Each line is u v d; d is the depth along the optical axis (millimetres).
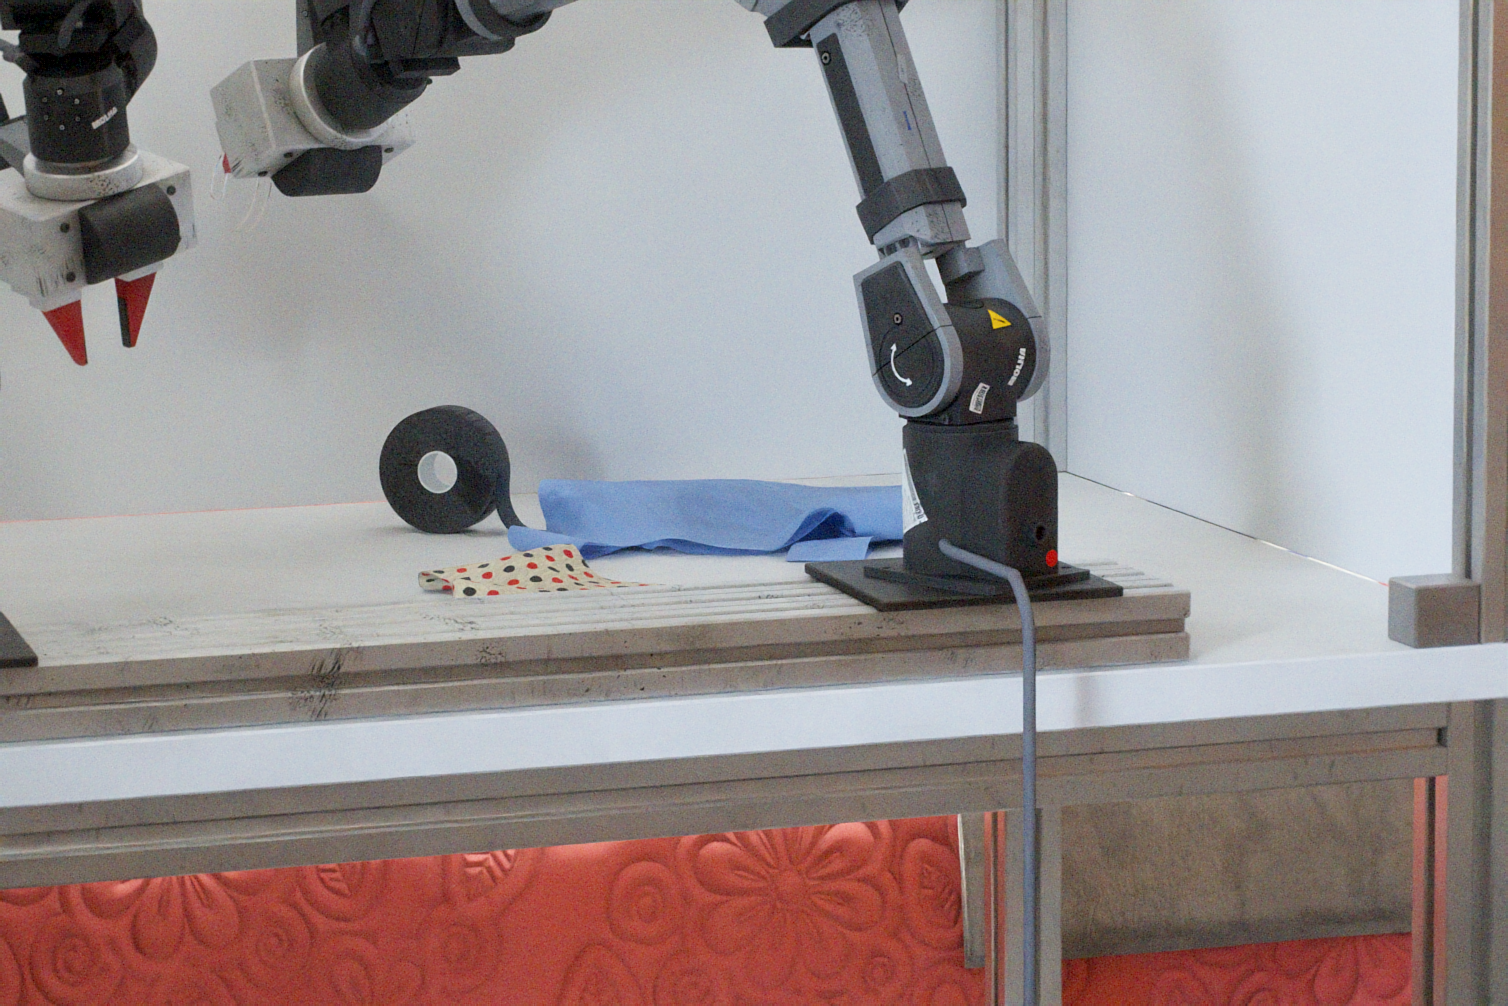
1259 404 2743
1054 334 3058
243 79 2685
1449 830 2392
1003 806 2311
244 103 2686
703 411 3031
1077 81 3017
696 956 3196
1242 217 2754
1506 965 2414
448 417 2807
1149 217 2903
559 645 2227
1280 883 3310
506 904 3150
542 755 2220
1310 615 2474
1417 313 2517
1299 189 2667
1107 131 2968
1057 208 3046
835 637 2271
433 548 2760
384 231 2946
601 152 2984
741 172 3015
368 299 2949
